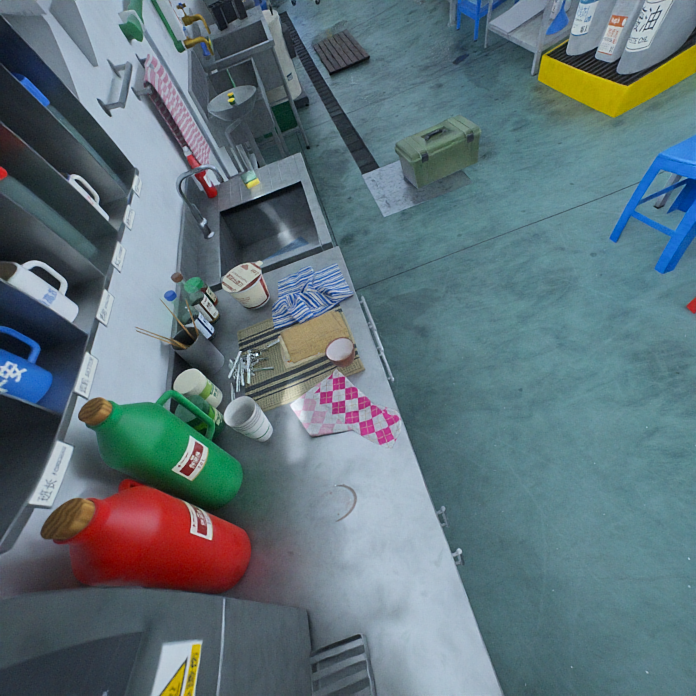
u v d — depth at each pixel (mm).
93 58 1365
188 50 2942
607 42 2922
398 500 784
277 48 4108
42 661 294
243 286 1173
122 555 539
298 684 589
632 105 2794
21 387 524
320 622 694
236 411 909
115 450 640
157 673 365
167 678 373
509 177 2734
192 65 2771
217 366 1116
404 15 5391
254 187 1757
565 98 3145
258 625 529
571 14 3480
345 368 1012
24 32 1053
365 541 754
